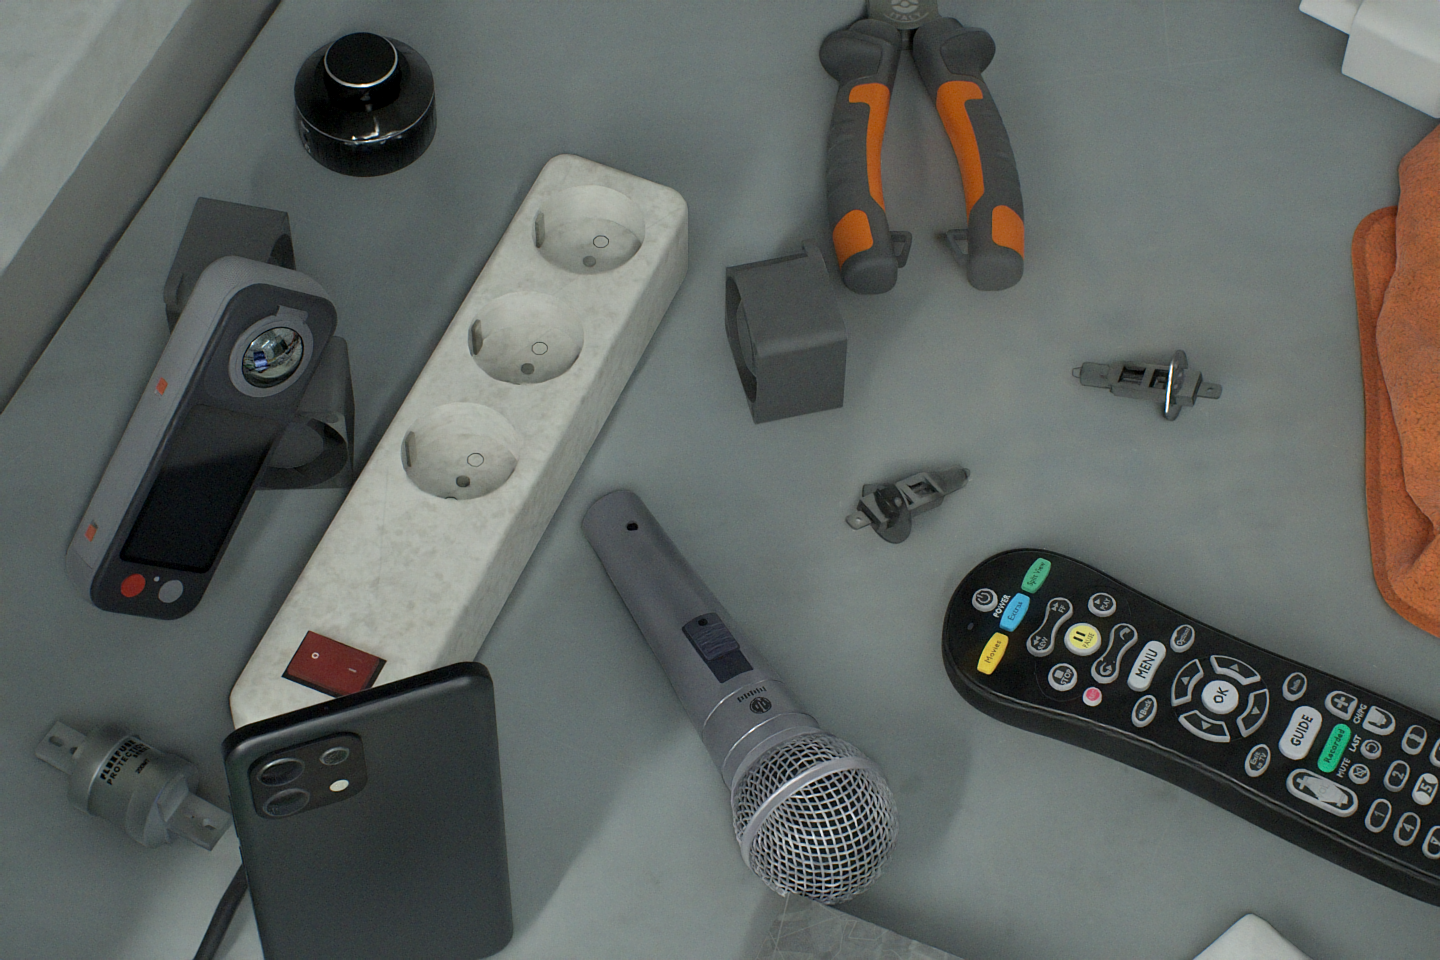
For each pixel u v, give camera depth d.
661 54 1.283
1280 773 1.080
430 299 1.216
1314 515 1.168
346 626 1.091
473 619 1.111
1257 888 1.087
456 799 0.984
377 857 0.994
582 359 1.152
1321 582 1.153
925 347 1.207
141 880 1.084
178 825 1.077
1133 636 1.107
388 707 0.934
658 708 1.122
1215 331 1.212
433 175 1.248
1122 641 1.106
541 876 1.087
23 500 1.166
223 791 1.103
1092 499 1.171
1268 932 1.064
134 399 1.190
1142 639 1.108
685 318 1.213
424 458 1.150
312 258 1.226
